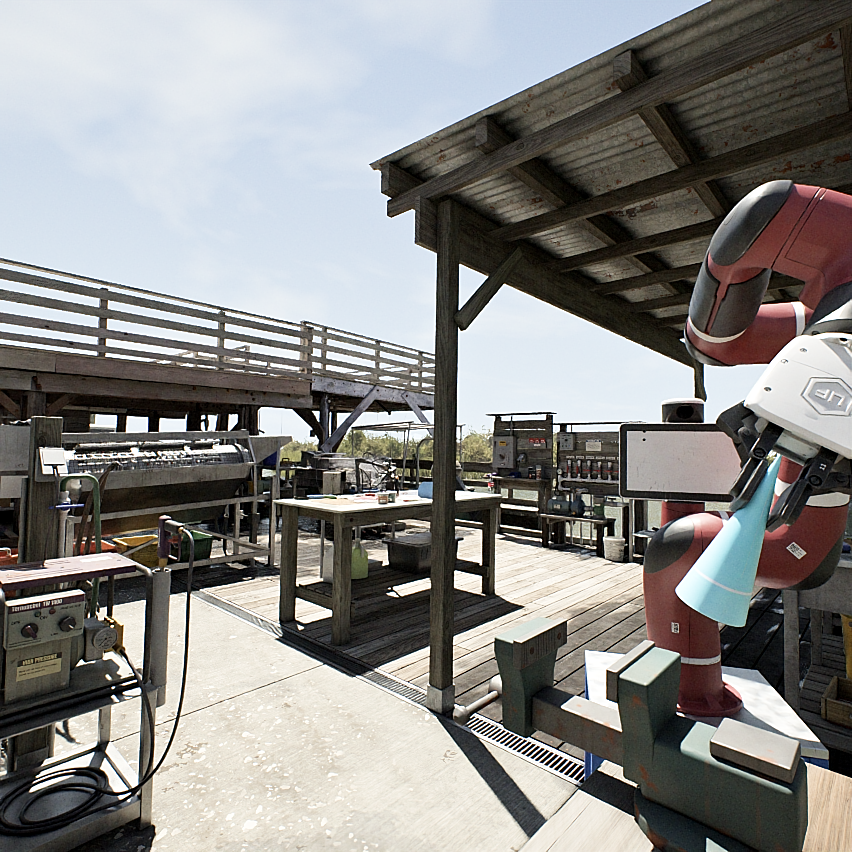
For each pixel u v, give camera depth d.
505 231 3.021
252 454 5.307
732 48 1.637
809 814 0.532
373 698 2.549
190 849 1.577
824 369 0.429
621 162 2.558
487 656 3.093
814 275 0.518
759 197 0.520
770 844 0.445
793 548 0.887
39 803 1.650
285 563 3.651
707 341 0.828
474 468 12.671
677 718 0.551
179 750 2.086
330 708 2.443
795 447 0.431
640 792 0.536
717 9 1.615
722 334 0.776
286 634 3.415
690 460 1.052
